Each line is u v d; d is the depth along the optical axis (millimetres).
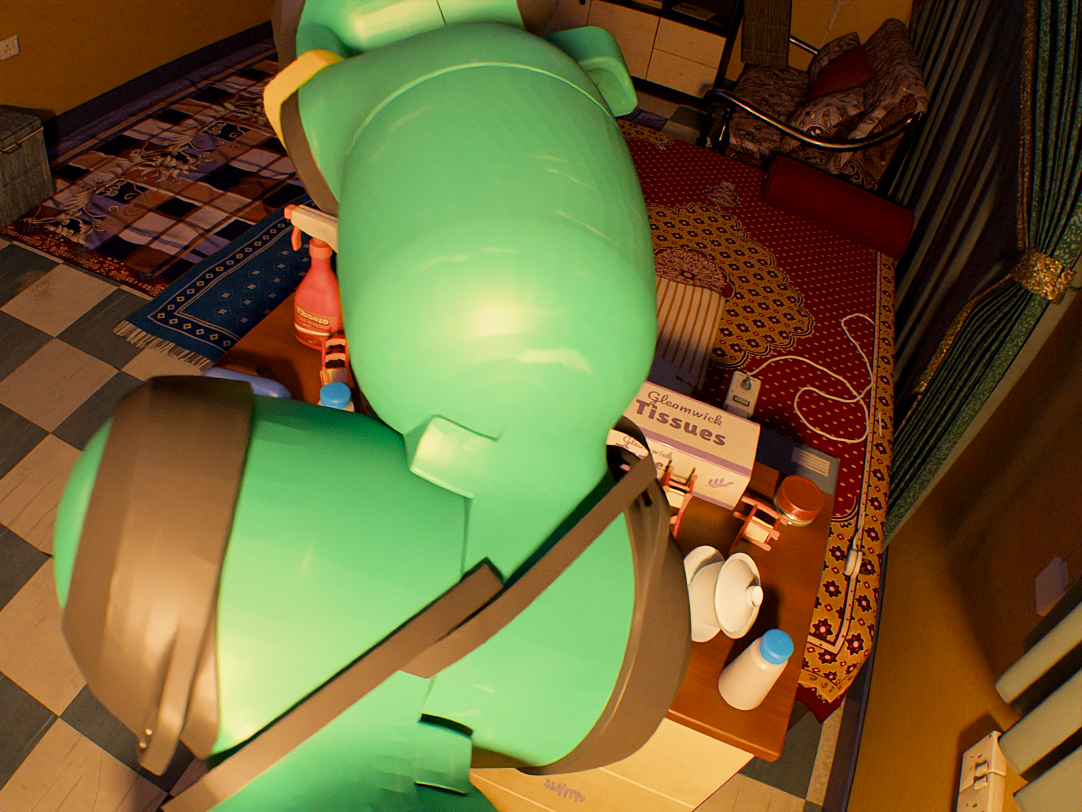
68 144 3141
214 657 192
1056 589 763
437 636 207
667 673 250
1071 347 1188
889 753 1347
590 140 232
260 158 3134
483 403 214
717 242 2248
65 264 2529
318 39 397
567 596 233
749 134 3040
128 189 2892
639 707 246
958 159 2044
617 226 216
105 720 1497
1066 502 1046
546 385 211
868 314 2104
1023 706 674
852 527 1531
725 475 1042
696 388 1765
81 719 1488
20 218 2703
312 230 1071
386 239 215
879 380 1892
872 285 2227
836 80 3038
